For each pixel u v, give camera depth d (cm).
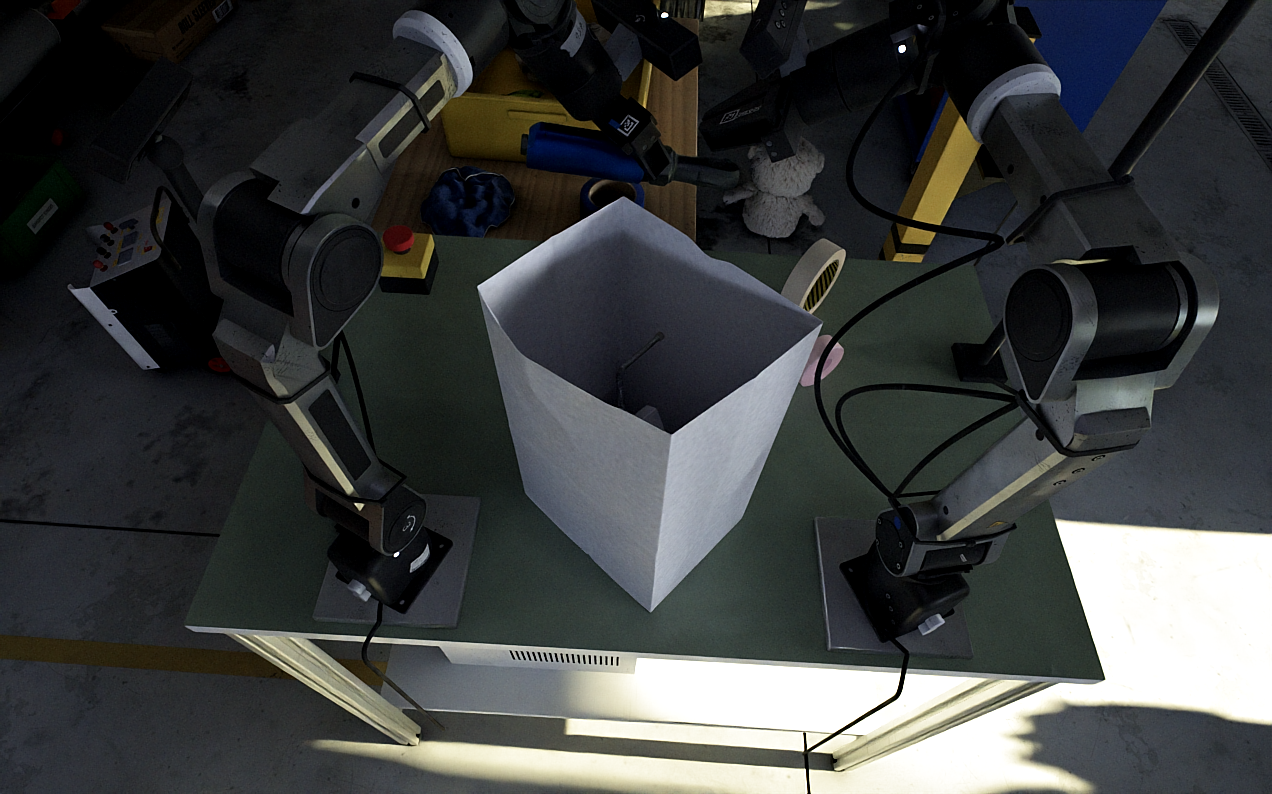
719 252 104.0
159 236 161.8
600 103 58.8
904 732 108.6
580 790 140.6
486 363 91.0
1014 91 45.7
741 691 130.4
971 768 144.9
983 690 87.3
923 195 169.4
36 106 253.8
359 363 90.4
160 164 58.0
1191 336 40.2
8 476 176.2
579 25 53.5
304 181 40.5
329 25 301.6
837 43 55.2
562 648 71.0
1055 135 44.0
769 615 73.4
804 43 56.3
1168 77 297.7
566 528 76.7
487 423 85.8
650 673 131.7
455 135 122.4
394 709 126.3
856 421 87.6
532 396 54.7
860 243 233.8
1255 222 245.8
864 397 89.7
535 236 115.5
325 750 143.3
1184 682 156.0
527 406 58.0
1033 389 42.4
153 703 147.4
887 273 102.5
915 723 106.6
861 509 80.7
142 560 164.9
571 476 63.5
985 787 143.0
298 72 280.9
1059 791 143.0
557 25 51.2
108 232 175.3
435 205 113.1
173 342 185.1
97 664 151.4
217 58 284.8
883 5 325.7
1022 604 74.8
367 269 43.8
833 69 55.0
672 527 58.9
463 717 147.6
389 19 305.9
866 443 85.8
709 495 61.4
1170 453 190.2
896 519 61.9
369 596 70.3
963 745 147.4
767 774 143.2
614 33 59.4
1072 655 71.9
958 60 48.7
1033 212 42.5
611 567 73.8
